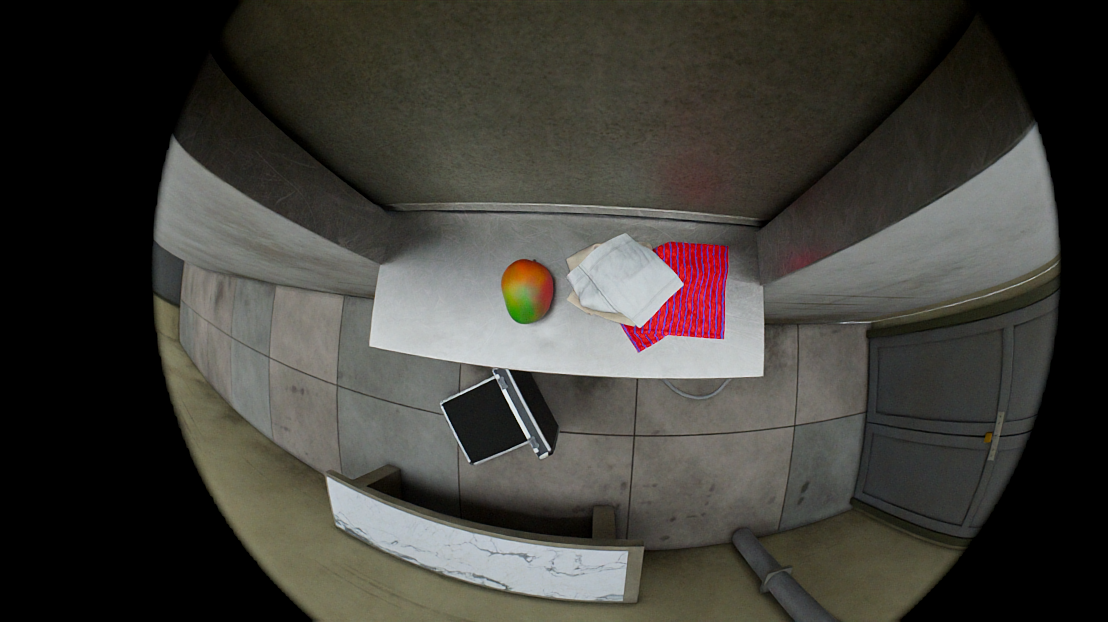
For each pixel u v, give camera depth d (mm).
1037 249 197
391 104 339
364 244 590
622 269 629
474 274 662
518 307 574
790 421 1466
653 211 659
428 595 679
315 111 311
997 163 120
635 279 614
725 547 1247
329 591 378
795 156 422
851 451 1402
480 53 279
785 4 193
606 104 366
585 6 229
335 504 883
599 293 614
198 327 1414
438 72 298
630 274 620
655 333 629
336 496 897
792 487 1368
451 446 1417
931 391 972
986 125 114
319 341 1512
